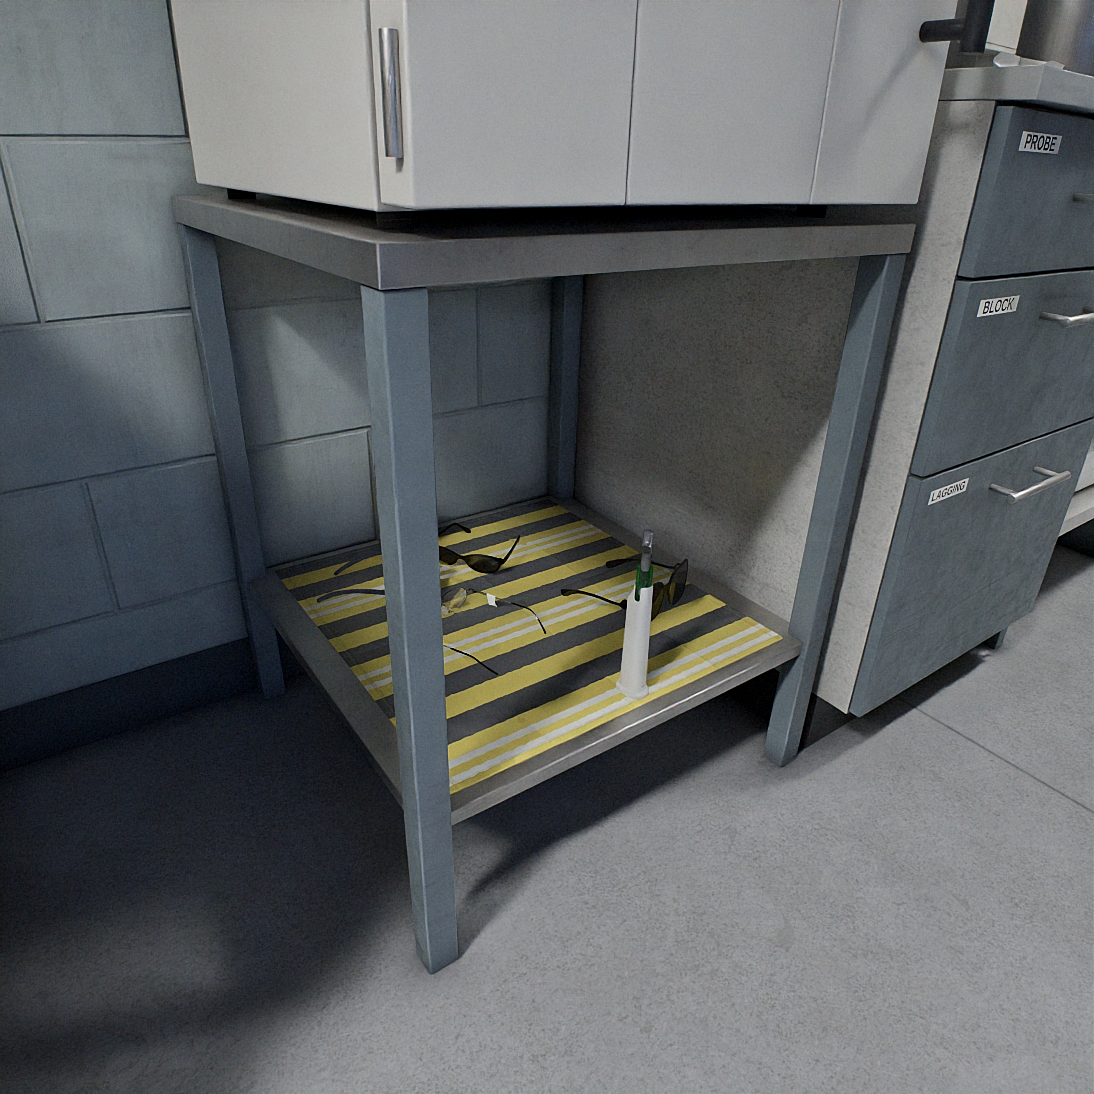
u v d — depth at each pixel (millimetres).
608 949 874
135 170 909
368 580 1167
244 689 1266
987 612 1226
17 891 913
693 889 950
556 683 954
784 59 615
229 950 858
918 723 1241
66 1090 717
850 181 717
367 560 1222
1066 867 986
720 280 1096
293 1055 758
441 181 493
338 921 896
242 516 1110
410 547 604
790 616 1145
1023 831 1040
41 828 1001
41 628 1048
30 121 833
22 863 950
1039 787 1116
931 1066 761
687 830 1034
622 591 1157
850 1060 766
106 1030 771
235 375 1071
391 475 573
